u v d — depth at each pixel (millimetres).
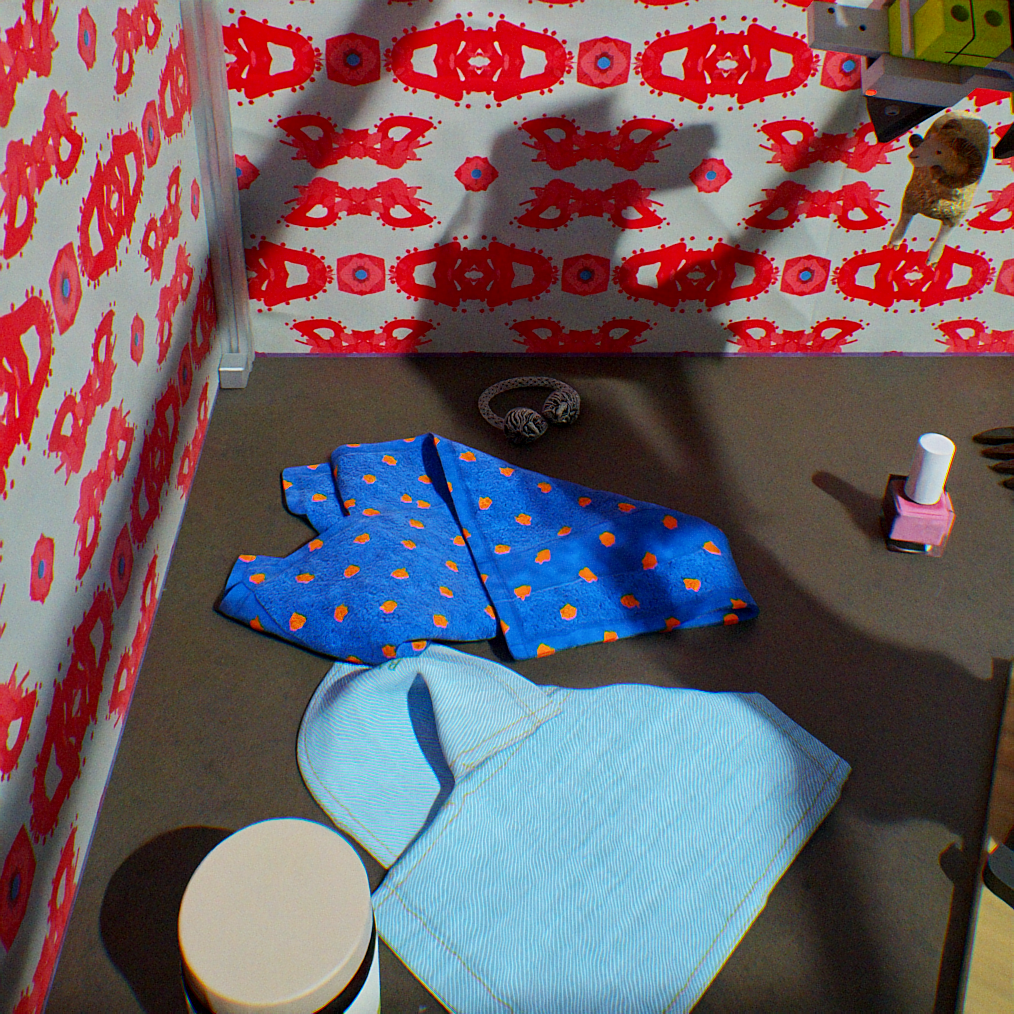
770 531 664
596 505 644
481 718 509
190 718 540
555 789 506
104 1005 428
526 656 564
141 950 446
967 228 774
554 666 574
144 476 572
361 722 516
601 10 681
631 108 716
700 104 716
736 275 786
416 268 772
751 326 810
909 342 823
